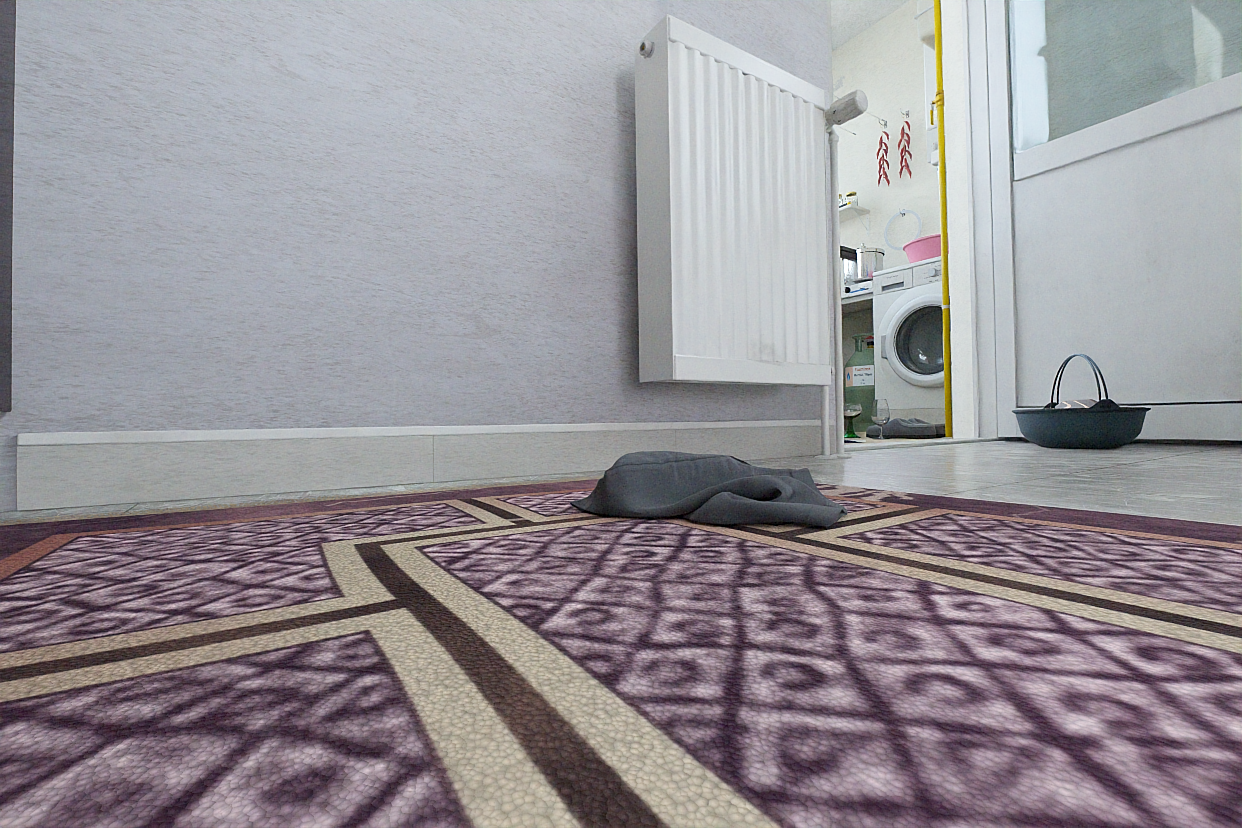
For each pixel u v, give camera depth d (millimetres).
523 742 139
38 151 596
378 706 158
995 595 247
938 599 243
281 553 349
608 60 1002
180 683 173
